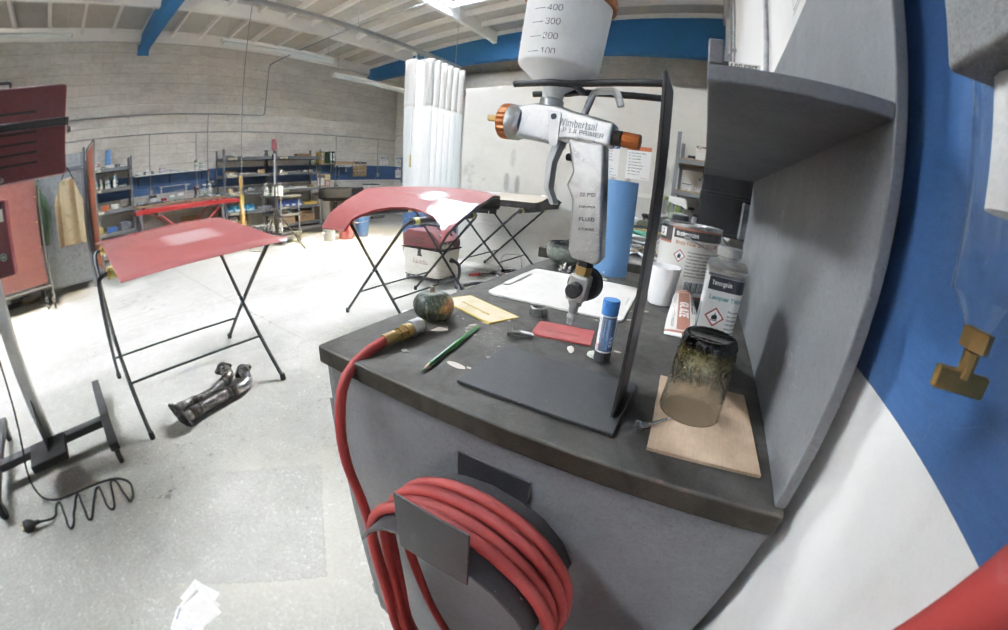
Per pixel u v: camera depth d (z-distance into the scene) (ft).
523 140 14.880
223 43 14.171
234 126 20.667
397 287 12.849
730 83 0.700
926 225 0.503
